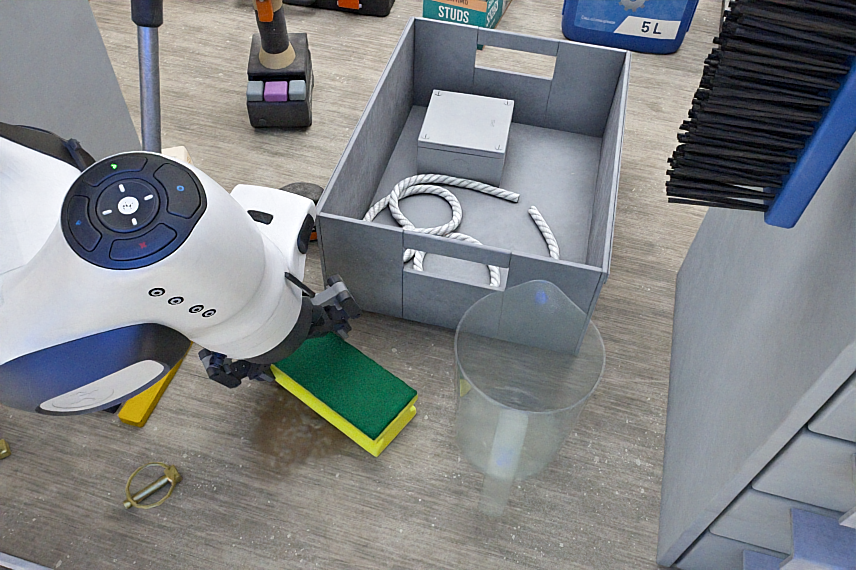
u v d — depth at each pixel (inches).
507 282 25.54
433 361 27.96
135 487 24.28
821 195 16.35
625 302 30.19
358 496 24.34
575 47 33.01
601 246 25.75
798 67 12.41
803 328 15.55
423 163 33.47
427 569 22.85
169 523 23.53
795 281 16.70
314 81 39.59
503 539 23.55
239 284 16.07
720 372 21.02
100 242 13.69
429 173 33.89
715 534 20.63
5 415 25.86
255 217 20.05
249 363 25.05
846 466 16.12
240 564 22.76
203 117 37.24
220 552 22.98
